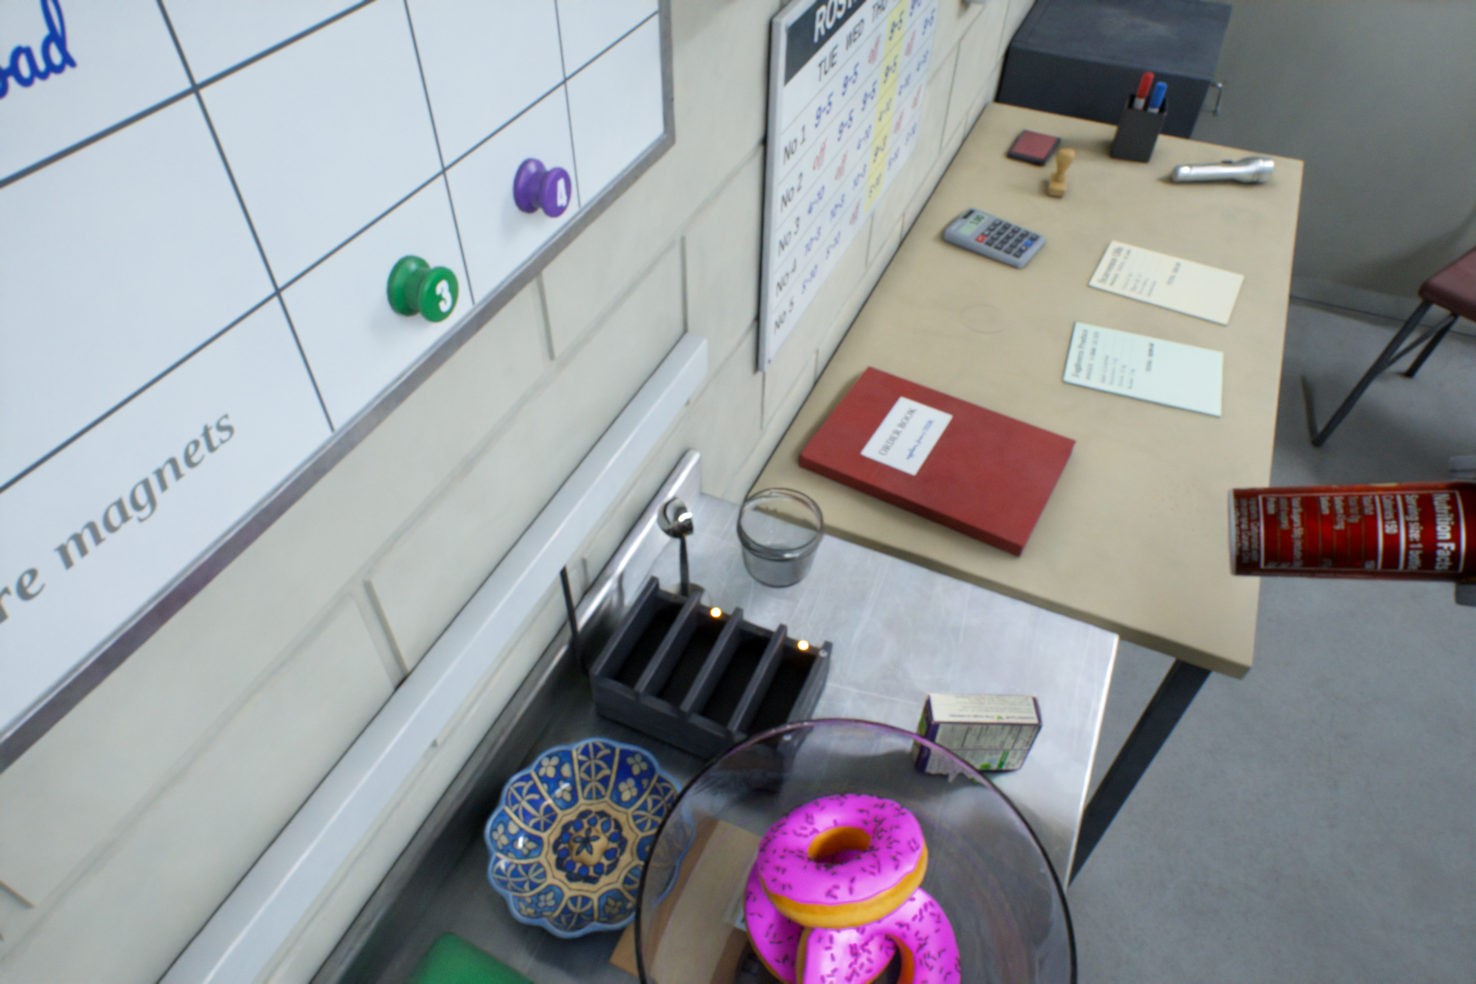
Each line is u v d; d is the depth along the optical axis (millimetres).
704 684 773
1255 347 1449
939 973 591
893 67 1191
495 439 626
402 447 535
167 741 445
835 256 1216
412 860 672
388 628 579
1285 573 548
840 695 837
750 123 856
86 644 372
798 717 749
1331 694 1901
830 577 927
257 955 521
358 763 570
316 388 440
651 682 777
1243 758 1801
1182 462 1277
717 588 915
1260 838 1697
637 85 624
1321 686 1913
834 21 938
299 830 542
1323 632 2003
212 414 391
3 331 308
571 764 758
